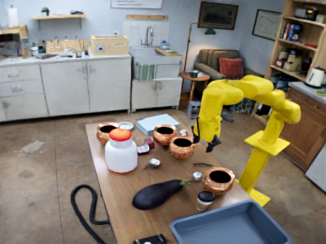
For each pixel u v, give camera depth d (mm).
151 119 1581
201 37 3412
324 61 2275
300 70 2486
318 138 2042
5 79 2320
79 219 1622
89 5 2658
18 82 2393
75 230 1544
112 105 2969
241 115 3336
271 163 2397
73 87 2654
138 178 1146
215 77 3114
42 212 1647
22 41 2246
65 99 2711
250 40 3454
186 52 3337
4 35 2364
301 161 2338
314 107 2042
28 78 2408
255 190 2019
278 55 2785
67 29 2758
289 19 2499
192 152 1239
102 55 2570
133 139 1441
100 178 1123
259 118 3216
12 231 1450
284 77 2793
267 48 3173
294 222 1707
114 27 2938
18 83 2400
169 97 3167
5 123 2700
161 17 3027
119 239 831
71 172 2082
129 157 1111
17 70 2311
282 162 2420
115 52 2597
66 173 2064
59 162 2187
